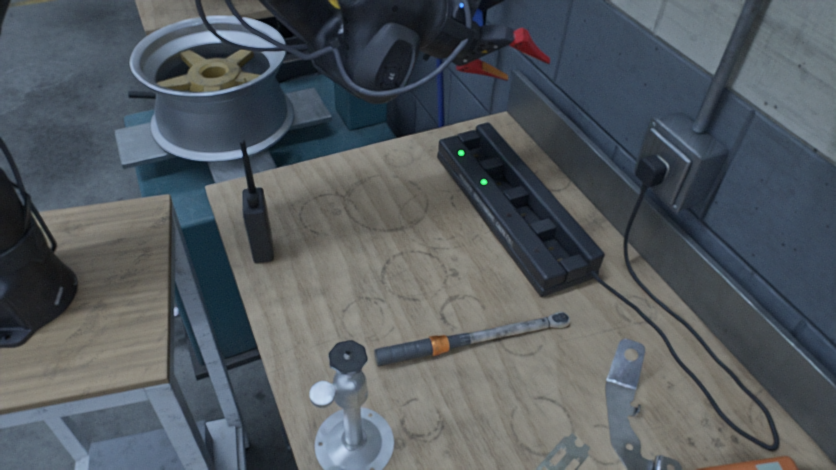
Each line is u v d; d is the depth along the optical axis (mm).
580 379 916
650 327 982
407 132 2065
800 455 844
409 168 1233
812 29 735
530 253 1016
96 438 1790
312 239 1096
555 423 867
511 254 1065
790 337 852
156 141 1600
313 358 930
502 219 1069
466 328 973
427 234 1110
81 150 2666
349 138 1784
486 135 1210
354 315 986
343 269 1050
